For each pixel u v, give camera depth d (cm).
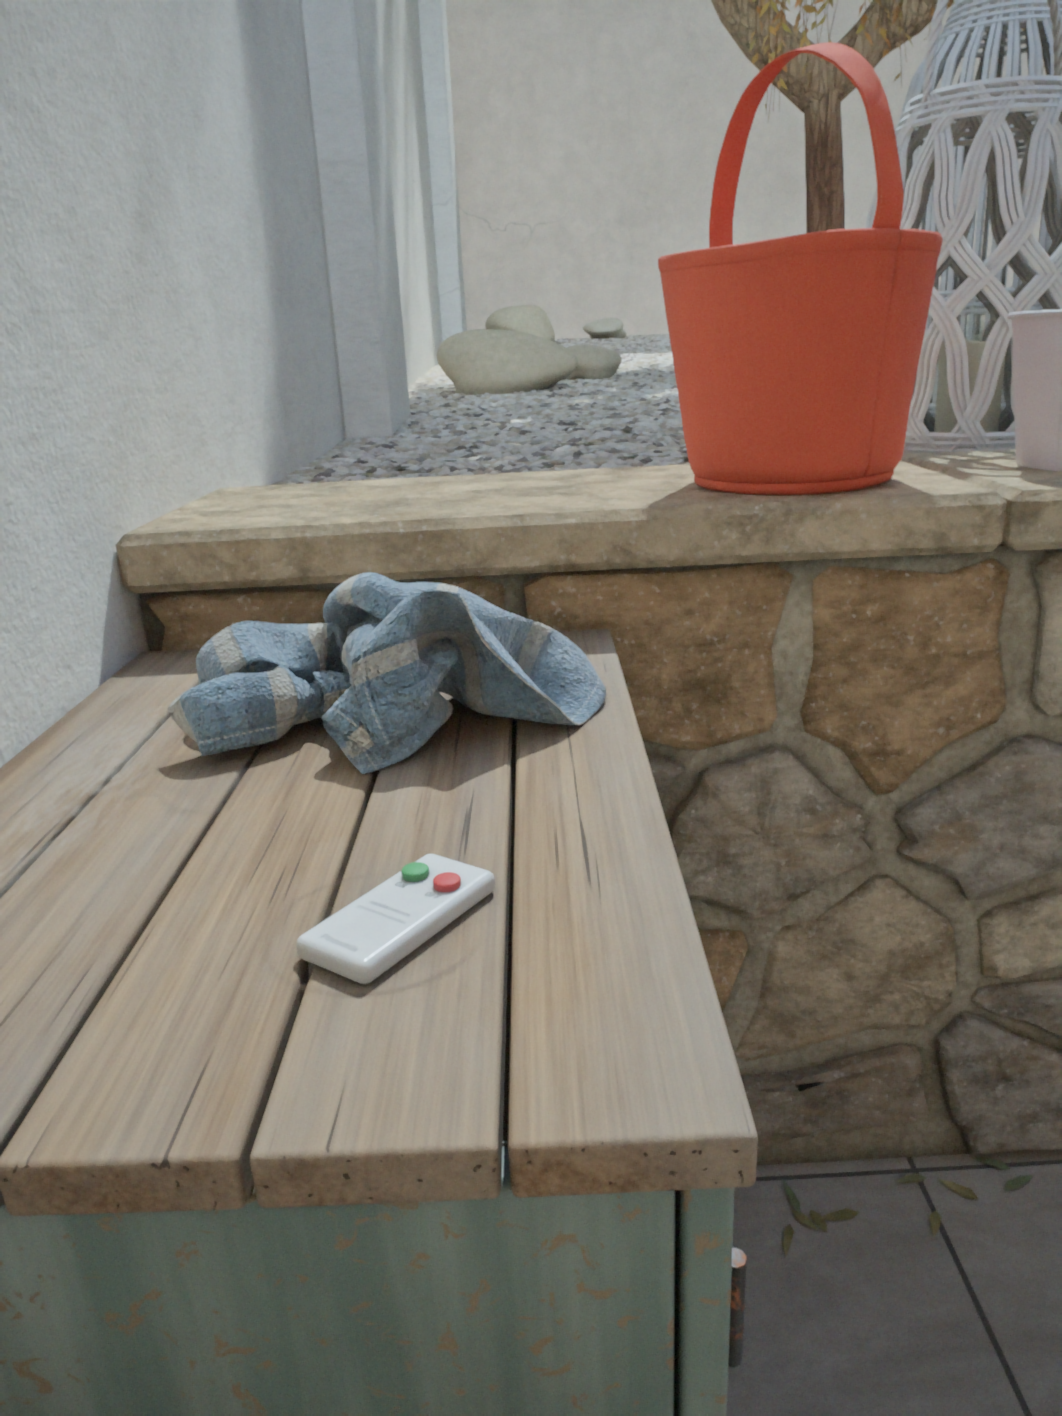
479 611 65.4
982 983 101.2
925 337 112.3
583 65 509.9
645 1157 30.8
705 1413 36.4
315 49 164.5
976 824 93.4
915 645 88.0
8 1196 31.1
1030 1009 101.1
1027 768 91.2
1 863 49.8
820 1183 106.2
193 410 103.2
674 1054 34.3
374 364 182.0
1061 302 107.8
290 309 148.2
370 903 42.5
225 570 82.2
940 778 93.2
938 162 107.3
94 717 69.8
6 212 66.7
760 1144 105.8
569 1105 32.2
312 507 90.9
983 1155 108.5
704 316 81.4
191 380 102.9
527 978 38.8
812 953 98.8
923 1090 104.2
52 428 72.2
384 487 101.5
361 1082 33.7
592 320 552.7
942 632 87.8
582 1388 35.5
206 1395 35.5
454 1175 31.0
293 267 151.3
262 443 129.5
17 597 66.3
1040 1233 98.6
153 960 41.1
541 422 195.1
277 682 62.0
